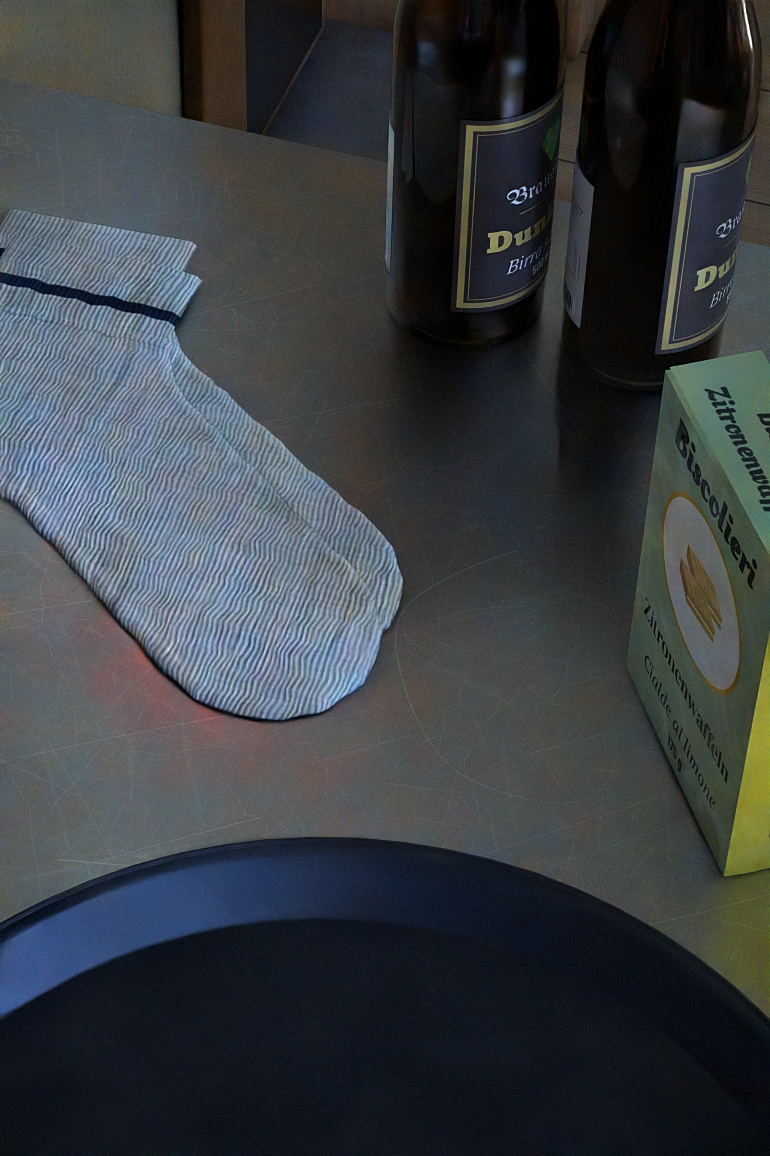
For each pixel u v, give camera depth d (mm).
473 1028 902
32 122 1221
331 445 1089
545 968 919
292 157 1209
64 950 910
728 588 885
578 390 1113
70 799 967
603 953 911
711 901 944
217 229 1175
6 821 960
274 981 913
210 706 997
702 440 882
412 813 966
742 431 883
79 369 1105
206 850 923
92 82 1440
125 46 1477
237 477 1066
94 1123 875
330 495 1065
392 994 910
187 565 1034
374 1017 904
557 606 1034
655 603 962
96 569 1036
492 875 921
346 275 1157
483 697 1003
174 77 1571
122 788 971
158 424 1085
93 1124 875
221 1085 885
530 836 961
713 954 929
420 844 927
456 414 1102
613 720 997
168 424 1085
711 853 958
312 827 961
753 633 871
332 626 1015
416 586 1039
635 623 990
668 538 934
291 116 2670
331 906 929
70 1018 901
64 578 1038
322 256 1165
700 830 964
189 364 1113
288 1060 892
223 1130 874
